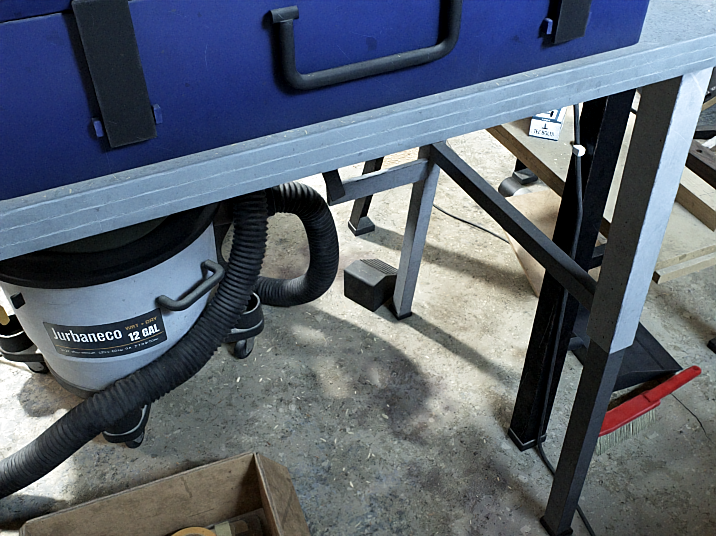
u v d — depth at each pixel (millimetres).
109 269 1085
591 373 966
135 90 390
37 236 415
